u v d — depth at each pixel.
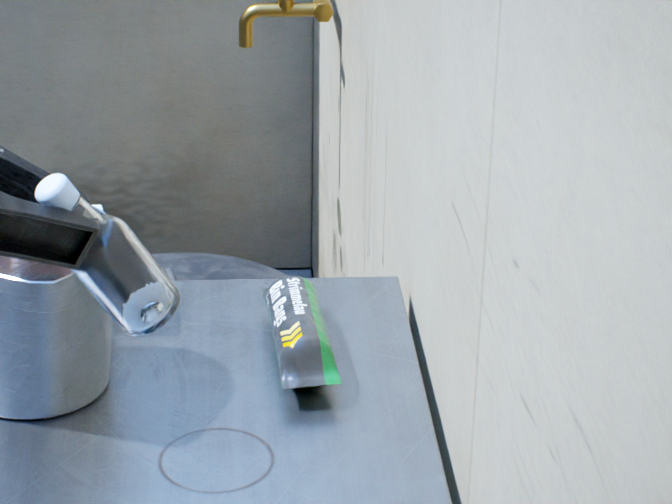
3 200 0.716
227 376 1.356
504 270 1.007
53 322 1.218
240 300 1.489
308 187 3.349
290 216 3.378
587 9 0.760
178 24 3.161
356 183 2.181
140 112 3.243
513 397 0.982
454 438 1.251
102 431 1.272
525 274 0.935
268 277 2.061
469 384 1.166
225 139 3.284
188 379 1.351
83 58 3.180
